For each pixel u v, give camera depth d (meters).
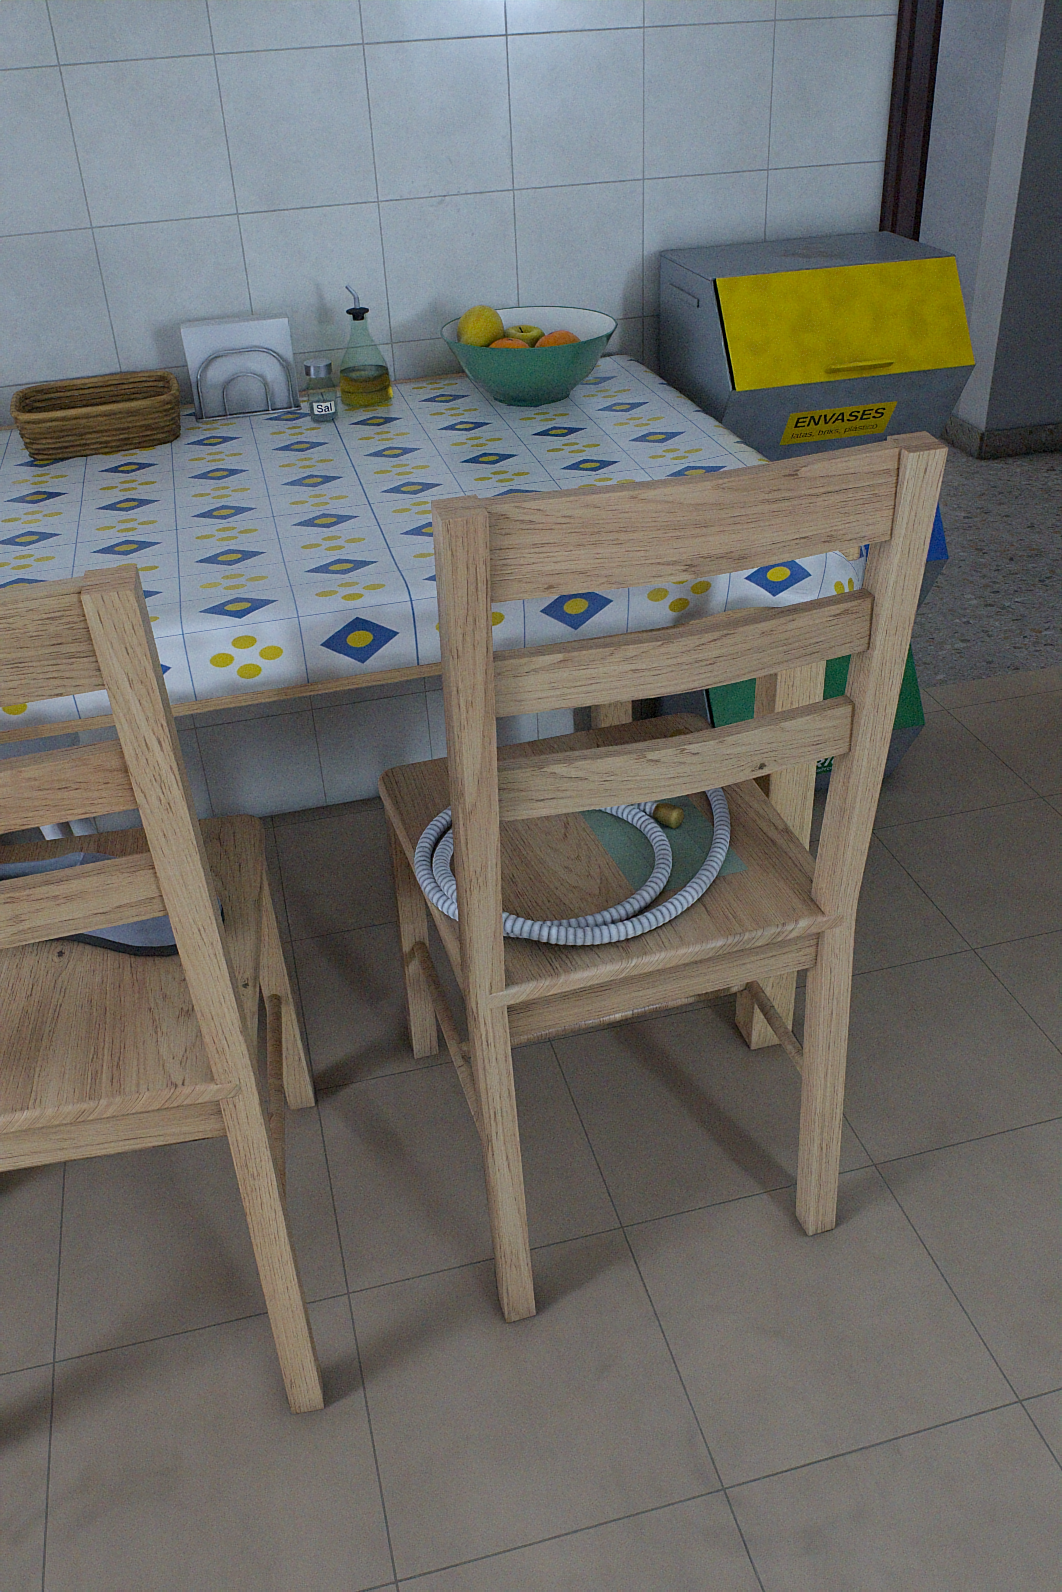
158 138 1.716
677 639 1.026
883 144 1.961
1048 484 3.545
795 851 1.385
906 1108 1.667
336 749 2.276
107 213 1.747
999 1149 1.603
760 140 1.913
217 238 1.799
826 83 1.893
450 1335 1.418
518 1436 1.316
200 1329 1.436
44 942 1.308
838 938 1.312
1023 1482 1.250
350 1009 1.873
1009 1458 1.272
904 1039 1.773
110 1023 1.202
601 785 1.101
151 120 1.702
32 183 1.705
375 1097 1.725
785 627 1.056
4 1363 1.408
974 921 1.979
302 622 1.245
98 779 0.921
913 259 1.830
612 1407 1.338
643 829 1.413
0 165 1.685
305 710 2.221
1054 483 3.550
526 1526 1.238
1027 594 2.955
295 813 2.314
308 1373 1.321
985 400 3.665
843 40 1.867
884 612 1.074
